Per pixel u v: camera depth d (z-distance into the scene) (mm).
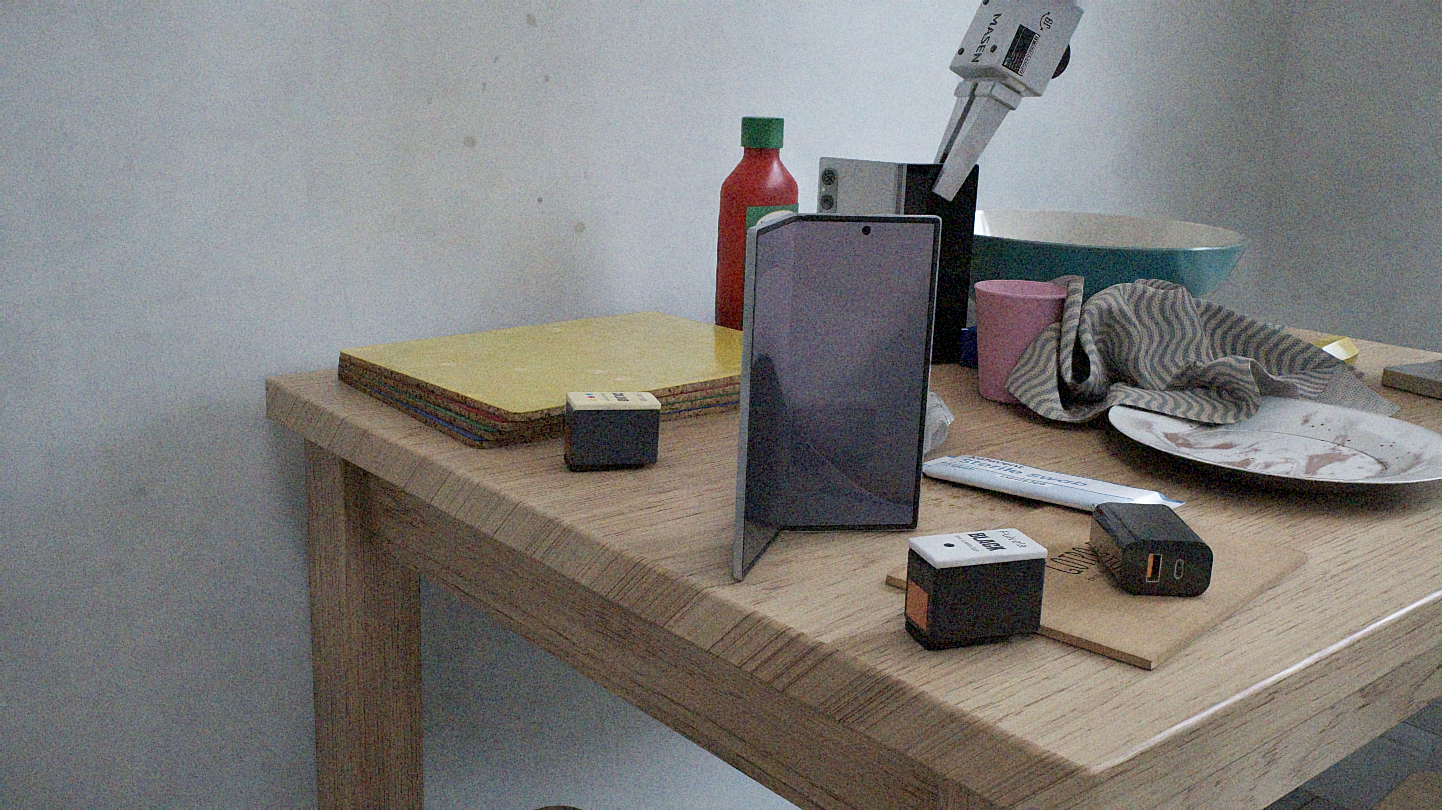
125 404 933
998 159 1488
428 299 1068
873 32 1323
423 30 1018
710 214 1237
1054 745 473
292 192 978
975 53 1032
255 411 994
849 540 671
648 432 768
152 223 919
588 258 1159
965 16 1405
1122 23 1583
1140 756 474
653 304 1216
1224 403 912
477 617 1162
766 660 575
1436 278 1731
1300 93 1833
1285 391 928
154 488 958
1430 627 631
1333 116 1803
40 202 871
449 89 1042
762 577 618
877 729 529
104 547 944
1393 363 1157
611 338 1016
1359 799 1882
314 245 997
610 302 1184
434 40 1025
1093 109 1581
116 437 933
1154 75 1647
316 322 1011
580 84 1118
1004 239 1158
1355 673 584
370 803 999
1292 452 841
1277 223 1881
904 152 1388
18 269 871
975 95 1031
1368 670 593
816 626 566
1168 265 1142
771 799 1463
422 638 1130
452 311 1084
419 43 1018
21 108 853
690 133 1203
